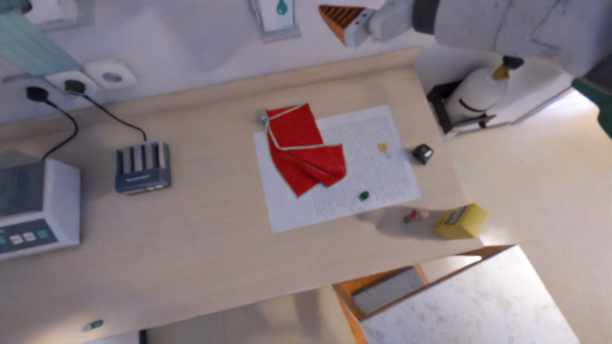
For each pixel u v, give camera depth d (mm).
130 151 701
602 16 177
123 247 689
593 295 1492
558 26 188
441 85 1050
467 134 1766
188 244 692
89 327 598
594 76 195
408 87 827
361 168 752
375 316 627
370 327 620
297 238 697
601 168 1704
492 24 213
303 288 663
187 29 574
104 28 531
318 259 683
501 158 1719
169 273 672
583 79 202
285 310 1463
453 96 1017
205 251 687
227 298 656
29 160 754
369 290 1198
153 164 694
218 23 577
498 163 1710
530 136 1764
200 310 648
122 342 1257
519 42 210
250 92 801
